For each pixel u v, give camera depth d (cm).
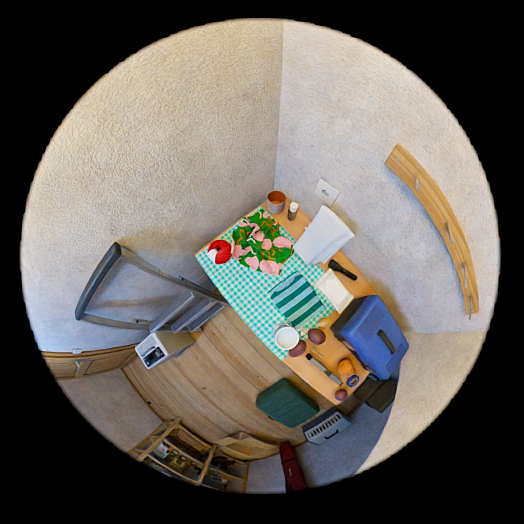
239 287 57.2
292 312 52.9
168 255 55.1
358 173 31.2
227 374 114.3
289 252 59.2
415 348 30.7
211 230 65.2
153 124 16.4
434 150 7.9
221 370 115.6
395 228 31.1
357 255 54.2
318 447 52.7
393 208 28.2
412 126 8.9
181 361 116.9
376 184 28.6
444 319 19.5
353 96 14.0
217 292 139.7
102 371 58.4
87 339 32.8
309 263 57.5
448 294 17.7
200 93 16.4
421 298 30.5
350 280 56.9
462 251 10.2
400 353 31.1
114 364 74.7
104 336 46.8
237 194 58.0
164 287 70.1
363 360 36.4
